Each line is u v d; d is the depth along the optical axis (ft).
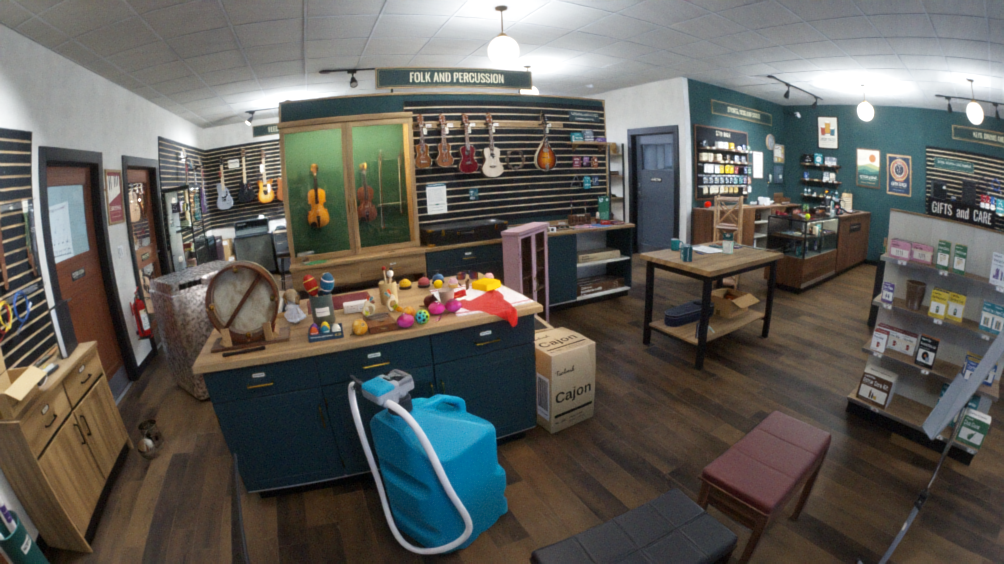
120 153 9.418
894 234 6.279
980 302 4.285
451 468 4.738
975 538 2.163
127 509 4.543
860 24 7.184
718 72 16.337
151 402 8.338
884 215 17.335
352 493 6.236
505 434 7.370
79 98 6.217
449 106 13.308
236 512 1.678
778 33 9.861
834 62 11.241
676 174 19.727
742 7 8.507
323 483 6.267
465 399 6.863
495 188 14.568
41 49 3.753
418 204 13.528
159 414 7.859
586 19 10.943
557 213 15.833
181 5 5.831
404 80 12.655
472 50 14.153
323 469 5.995
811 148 21.278
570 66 17.128
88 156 7.143
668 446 7.135
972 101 6.981
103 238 8.305
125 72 7.908
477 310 6.858
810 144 21.277
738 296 11.986
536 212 15.442
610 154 22.767
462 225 12.905
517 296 7.515
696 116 18.897
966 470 3.616
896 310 5.878
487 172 13.931
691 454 6.793
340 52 12.398
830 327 11.310
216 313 5.512
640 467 6.666
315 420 5.811
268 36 9.400
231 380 5.139
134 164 10.547
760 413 7.638
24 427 2.670
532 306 6.984
